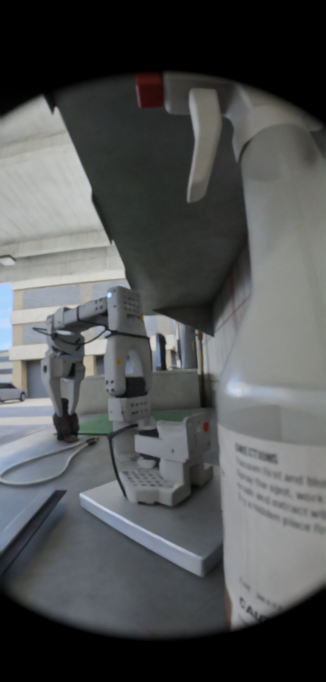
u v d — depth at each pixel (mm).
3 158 3592
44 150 3490
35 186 4719
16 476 366
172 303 985
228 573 83
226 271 710
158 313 1062
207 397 1377
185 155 312
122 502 245
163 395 1140
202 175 96
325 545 51
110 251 7064
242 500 73
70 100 217
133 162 319
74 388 436
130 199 396
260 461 67
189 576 156
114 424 317
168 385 1143
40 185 4713
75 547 194
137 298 343
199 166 97
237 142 102
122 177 346
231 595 79
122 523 213
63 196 5112
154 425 299
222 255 612
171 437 258
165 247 560
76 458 459
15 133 3391
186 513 216
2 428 6112
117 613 124
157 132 274
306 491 56
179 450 251
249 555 69
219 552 168
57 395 410
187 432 244
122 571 164
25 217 5663
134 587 148
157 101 113
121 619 119
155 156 311
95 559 178
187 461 248
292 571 56
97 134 269
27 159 3606
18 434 5278
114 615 122
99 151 296
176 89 104
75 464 424
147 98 110
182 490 242
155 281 754
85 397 1158
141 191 379
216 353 1027
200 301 982
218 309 929
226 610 84
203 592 139
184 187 375
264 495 65
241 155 103
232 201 411
